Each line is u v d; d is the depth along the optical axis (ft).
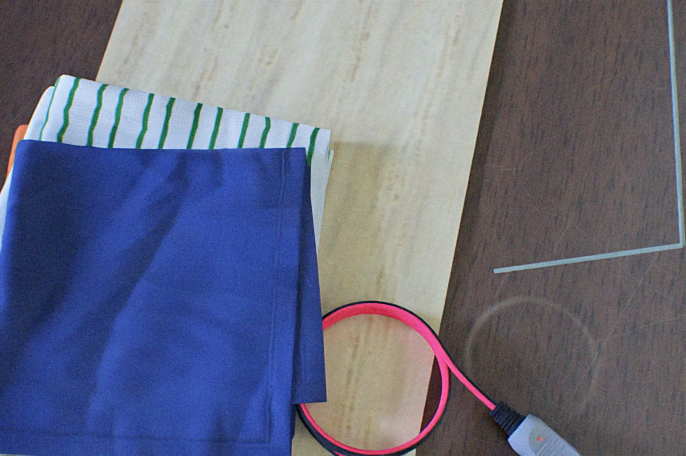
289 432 1.773
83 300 1.815
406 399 1.831
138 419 1.770
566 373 1.867
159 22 2.079
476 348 1.877
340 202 1.957
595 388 1.859
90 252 1.846
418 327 1.850
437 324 1.881
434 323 1.881
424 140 2.008
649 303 1.918
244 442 1.771
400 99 2.038
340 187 1.968
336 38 2.080
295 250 1.865
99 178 1.894
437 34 2.092
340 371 1.844
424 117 2.026
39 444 1.770
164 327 1.803
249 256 1.854
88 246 1.850
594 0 2.143
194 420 1.769
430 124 2.021
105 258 1.844
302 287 1.844
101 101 1.929
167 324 1.805
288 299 1.830
